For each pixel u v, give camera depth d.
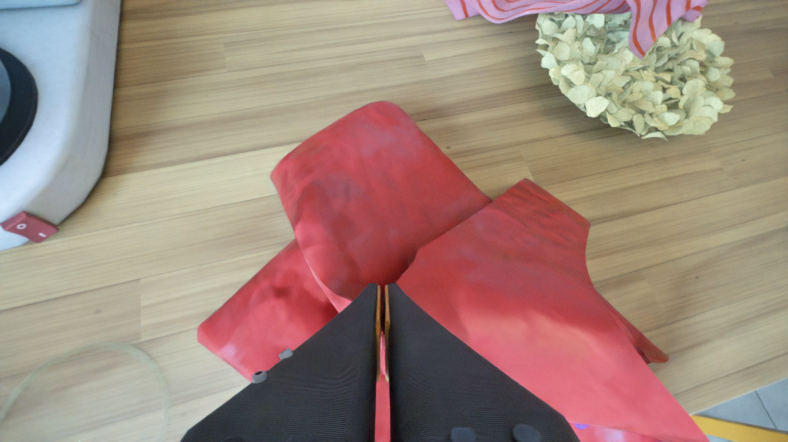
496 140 0.292
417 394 0.063
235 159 0.265
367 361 0.076
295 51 0.309
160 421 0.201
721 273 0.265
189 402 0.205
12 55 0.232
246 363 0.184
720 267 0.267
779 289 0.264
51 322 0.215
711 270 0.265
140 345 0.214
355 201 0.184
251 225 0.248
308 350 0.077
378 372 0.100
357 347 0.079
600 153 0.296
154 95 0.280
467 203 0.226
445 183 0.226
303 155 0.209
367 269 0.159
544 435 0.053
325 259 0.150
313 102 0.290
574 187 0.282
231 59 0.299
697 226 0.278
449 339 0.083
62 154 0.215
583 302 0.149
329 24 0.324
